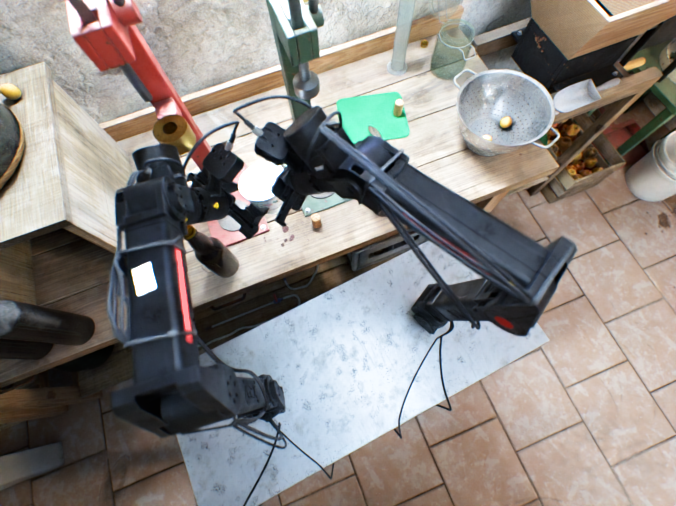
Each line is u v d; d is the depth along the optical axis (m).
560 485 1.394
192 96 0.973
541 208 1.802
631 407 1.476
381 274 0.816
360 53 1.050
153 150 0.468
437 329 0.768
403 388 0.730
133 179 0.427
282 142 0.484
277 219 0.538
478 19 1.147
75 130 0.750
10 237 0.577
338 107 1.009
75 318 0.768
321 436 0.706
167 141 0.566
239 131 1.000
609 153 1.682
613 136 1.927
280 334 0.779
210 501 0.676
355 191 0.412
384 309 0.788
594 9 0.798
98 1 0.403
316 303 0.799
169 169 0.468
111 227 0.744
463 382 0.730
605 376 1.521
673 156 1.756
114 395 0.318
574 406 1.492
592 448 1.431
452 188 0.910
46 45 0.759
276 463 0.694
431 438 1.468
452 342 0.758
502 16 1.186
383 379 0.738
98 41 0.400
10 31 0.711
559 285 1.663
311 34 0.494
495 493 1.393
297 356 0.761
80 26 0.392
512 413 1.487
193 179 0.599
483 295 0.444
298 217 0.900
